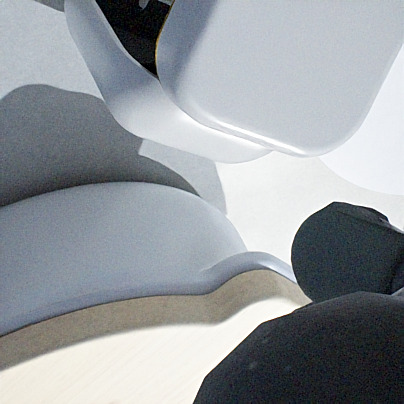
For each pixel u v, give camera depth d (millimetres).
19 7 309
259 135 234
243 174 404
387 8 238
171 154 382
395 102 374
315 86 236
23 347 304
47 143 357
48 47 324
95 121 356
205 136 253
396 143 393
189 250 341
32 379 309
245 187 411
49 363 305
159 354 321
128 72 240
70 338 304
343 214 101
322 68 235
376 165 400
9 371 302
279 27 223
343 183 429
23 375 306
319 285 100
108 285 316
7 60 323
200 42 214
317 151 246
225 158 267
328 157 387
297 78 232
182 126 248
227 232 374
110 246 332
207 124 227
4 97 335
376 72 245
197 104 221
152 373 329
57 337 305
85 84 341
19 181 367
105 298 315
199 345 324
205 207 376
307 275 101
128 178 384
